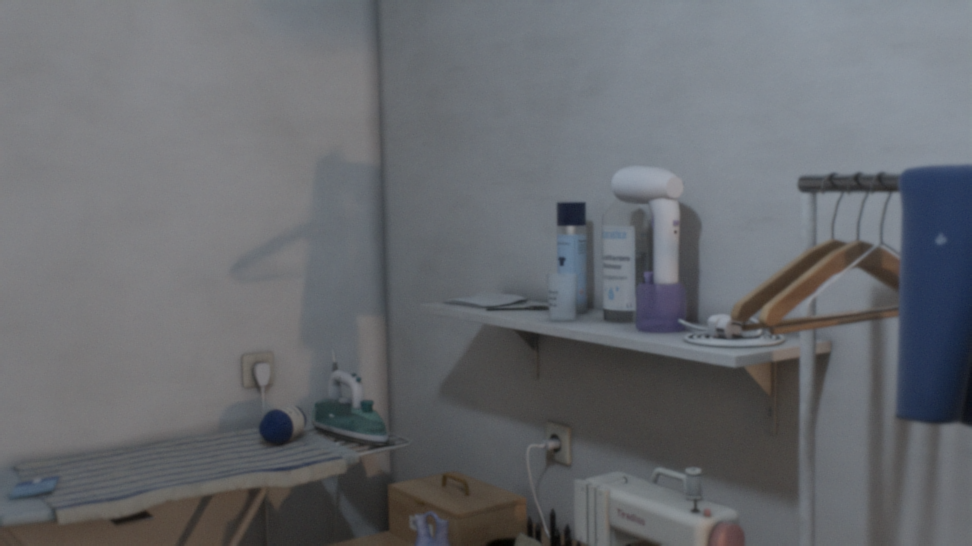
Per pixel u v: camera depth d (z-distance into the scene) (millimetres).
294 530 2773
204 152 2576
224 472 2254
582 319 2000
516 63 2325
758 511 1841
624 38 2037
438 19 2570
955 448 1527
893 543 1623
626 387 2101
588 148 2146
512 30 2328
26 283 2365
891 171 1582
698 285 1922
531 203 2315
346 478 2850
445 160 2587
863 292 1636
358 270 2833
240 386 2664
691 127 1909
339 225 2793
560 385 2274
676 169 1947
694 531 1598
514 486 2441
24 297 2364
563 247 2069
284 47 2676
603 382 2157
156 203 2517
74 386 2437
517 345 2394
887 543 1632
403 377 2830
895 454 1609
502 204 2404
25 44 2334
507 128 2368
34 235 2368
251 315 2669
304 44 2706
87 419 2458
